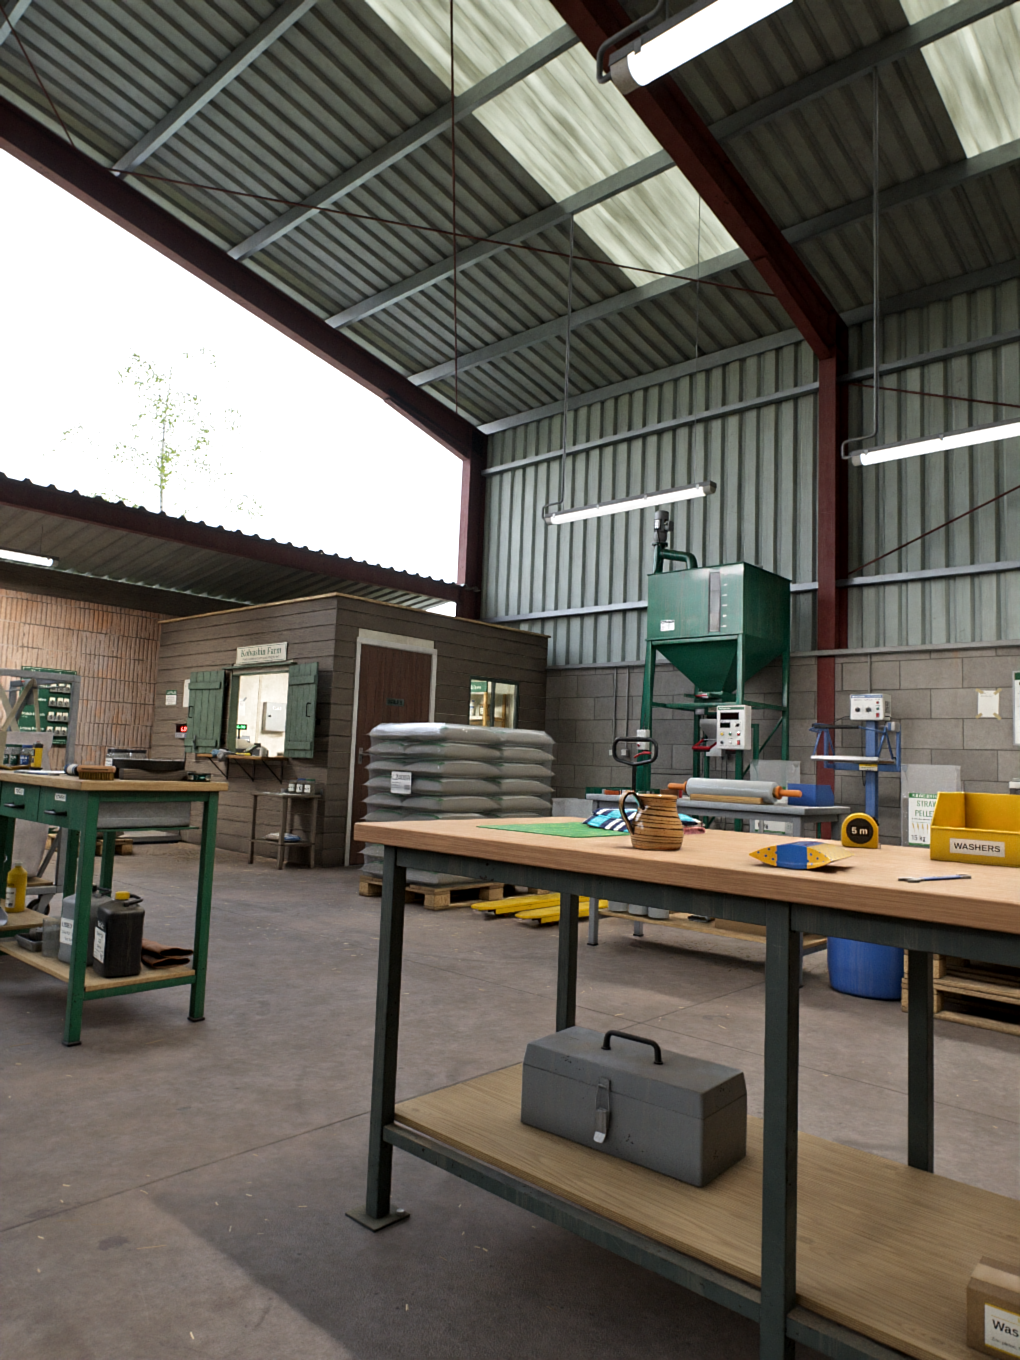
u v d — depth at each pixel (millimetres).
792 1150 1352
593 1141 1829
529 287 9089
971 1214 1611
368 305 9615
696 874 1430
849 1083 2914
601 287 8854
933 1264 1440
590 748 9803
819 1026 3564
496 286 9106
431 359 10624
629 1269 1782
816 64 6218
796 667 8287
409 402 10861
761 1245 1352
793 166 7099
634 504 6955
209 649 9655
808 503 8685
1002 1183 2226
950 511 7819
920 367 8090
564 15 5662
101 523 8059
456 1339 1544
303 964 4271
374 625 8485
